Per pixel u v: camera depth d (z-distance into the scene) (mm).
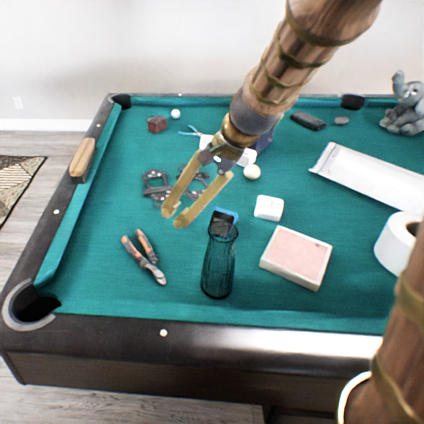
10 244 1977
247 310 740
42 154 2802
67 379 796
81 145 1252
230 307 751
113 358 682
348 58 2538
